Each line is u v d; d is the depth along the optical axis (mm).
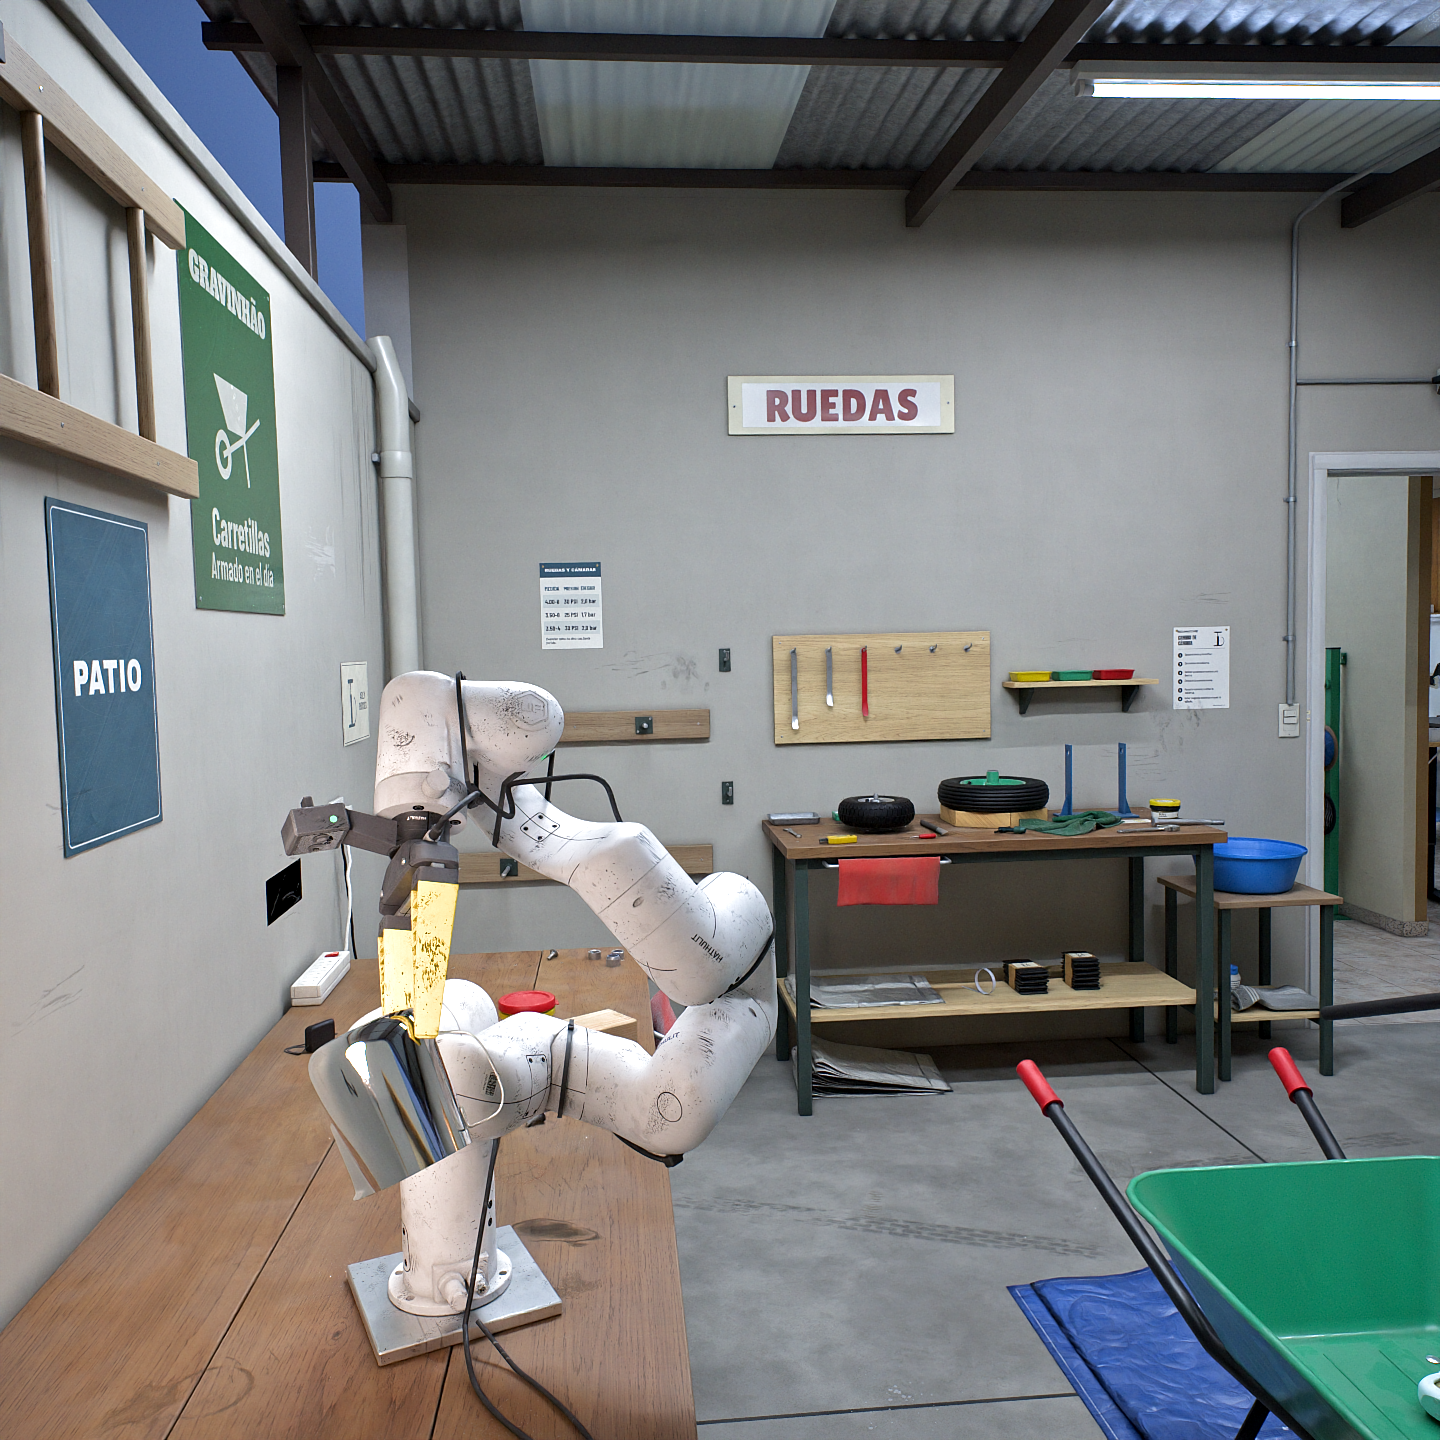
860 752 4233
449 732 994
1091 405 4234
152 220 1629
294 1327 1196
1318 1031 4400
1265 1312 1907
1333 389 4309
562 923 4174
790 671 4175
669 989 1033
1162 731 4327
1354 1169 2001
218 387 1991
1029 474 4229
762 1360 2455
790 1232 2979
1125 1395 2292
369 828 945
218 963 1920
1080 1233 2947
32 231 1308
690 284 4086
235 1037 1996
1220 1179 1979
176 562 1783
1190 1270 1780
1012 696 4270
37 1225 1317
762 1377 2399
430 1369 1120
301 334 2561
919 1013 3765
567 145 3774
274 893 2240
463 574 4075
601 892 1026
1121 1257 2832
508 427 4060
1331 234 4275
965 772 4271
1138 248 4217
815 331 4133
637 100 3438
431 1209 1191
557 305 4051
